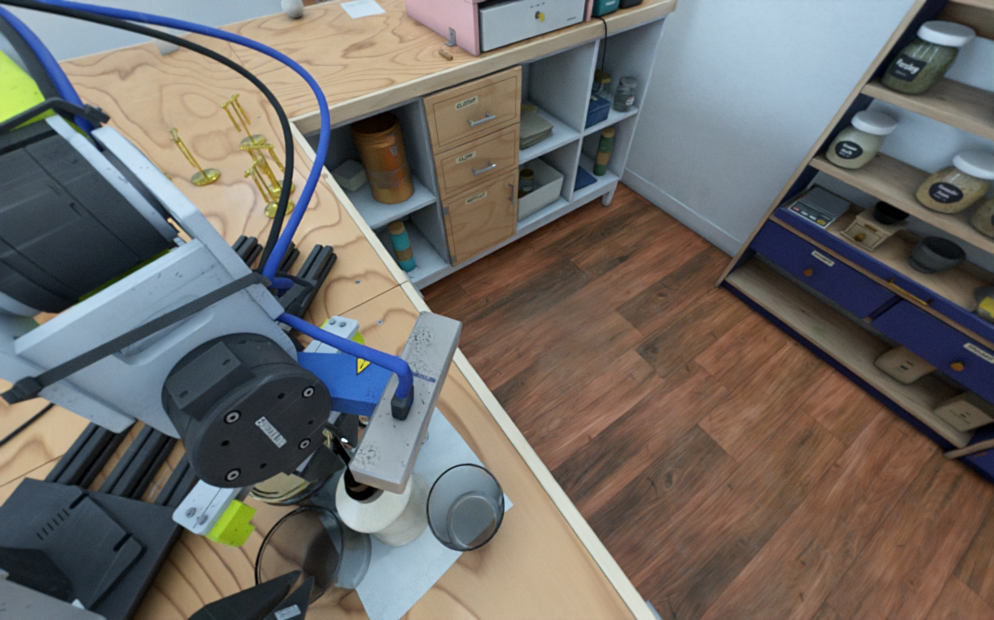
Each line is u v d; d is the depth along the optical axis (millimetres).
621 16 1346
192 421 151
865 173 1243
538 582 398
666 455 1411
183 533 430
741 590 1173
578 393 1560
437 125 1201
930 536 1247
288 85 1075
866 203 1430
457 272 1959
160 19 247
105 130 155
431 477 459
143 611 389
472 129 1288
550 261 1992
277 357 177
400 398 165
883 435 1440
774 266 1824
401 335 579
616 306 1814
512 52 1190
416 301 617
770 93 1515
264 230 723
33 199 136
